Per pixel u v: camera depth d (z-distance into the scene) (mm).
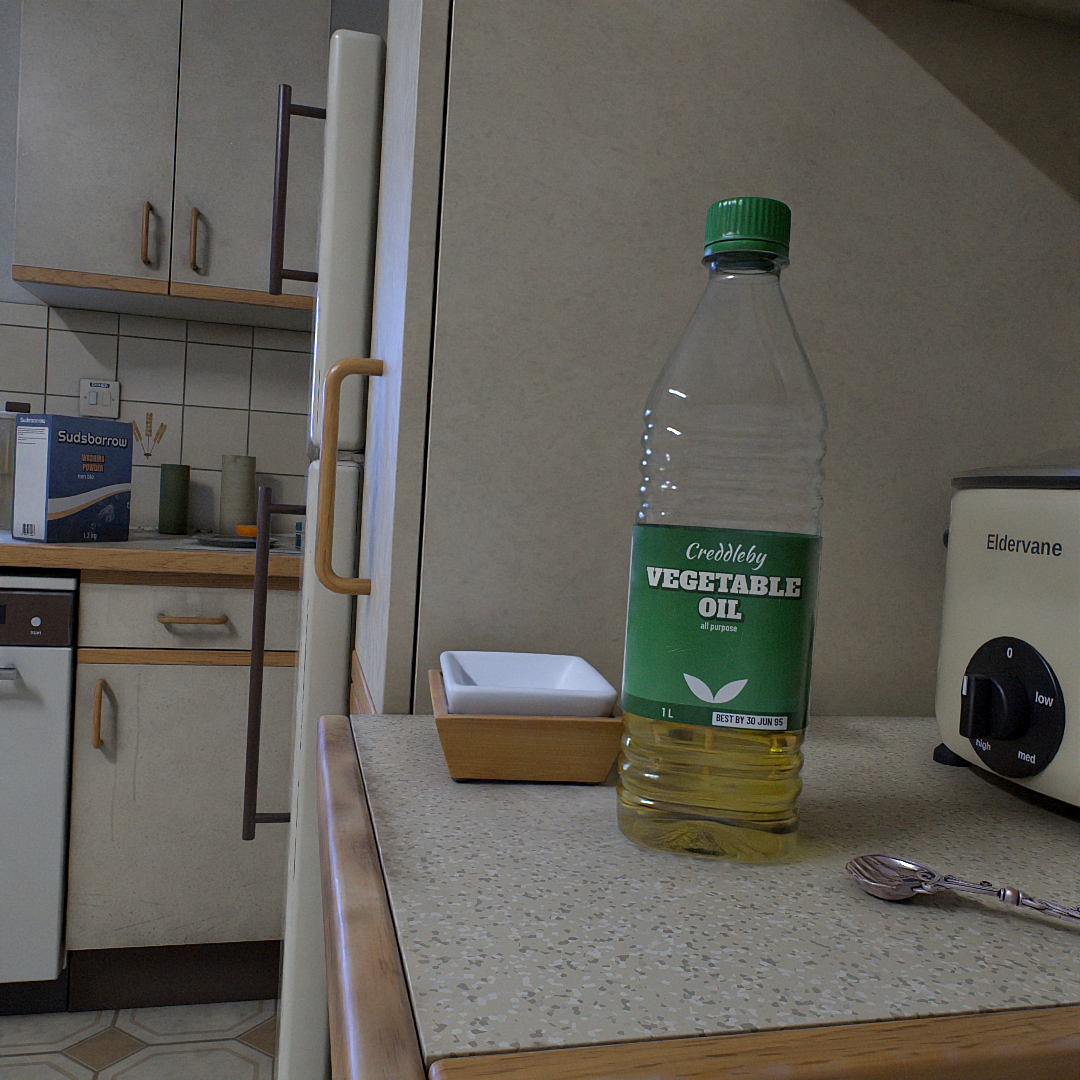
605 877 377
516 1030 266
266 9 2055
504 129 619
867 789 519
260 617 931
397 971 295
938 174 696
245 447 2396
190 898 1873
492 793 473
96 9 1976
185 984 1938
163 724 1842
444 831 416
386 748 541
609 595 654
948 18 691
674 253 651
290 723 1900
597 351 642
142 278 2027
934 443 708
